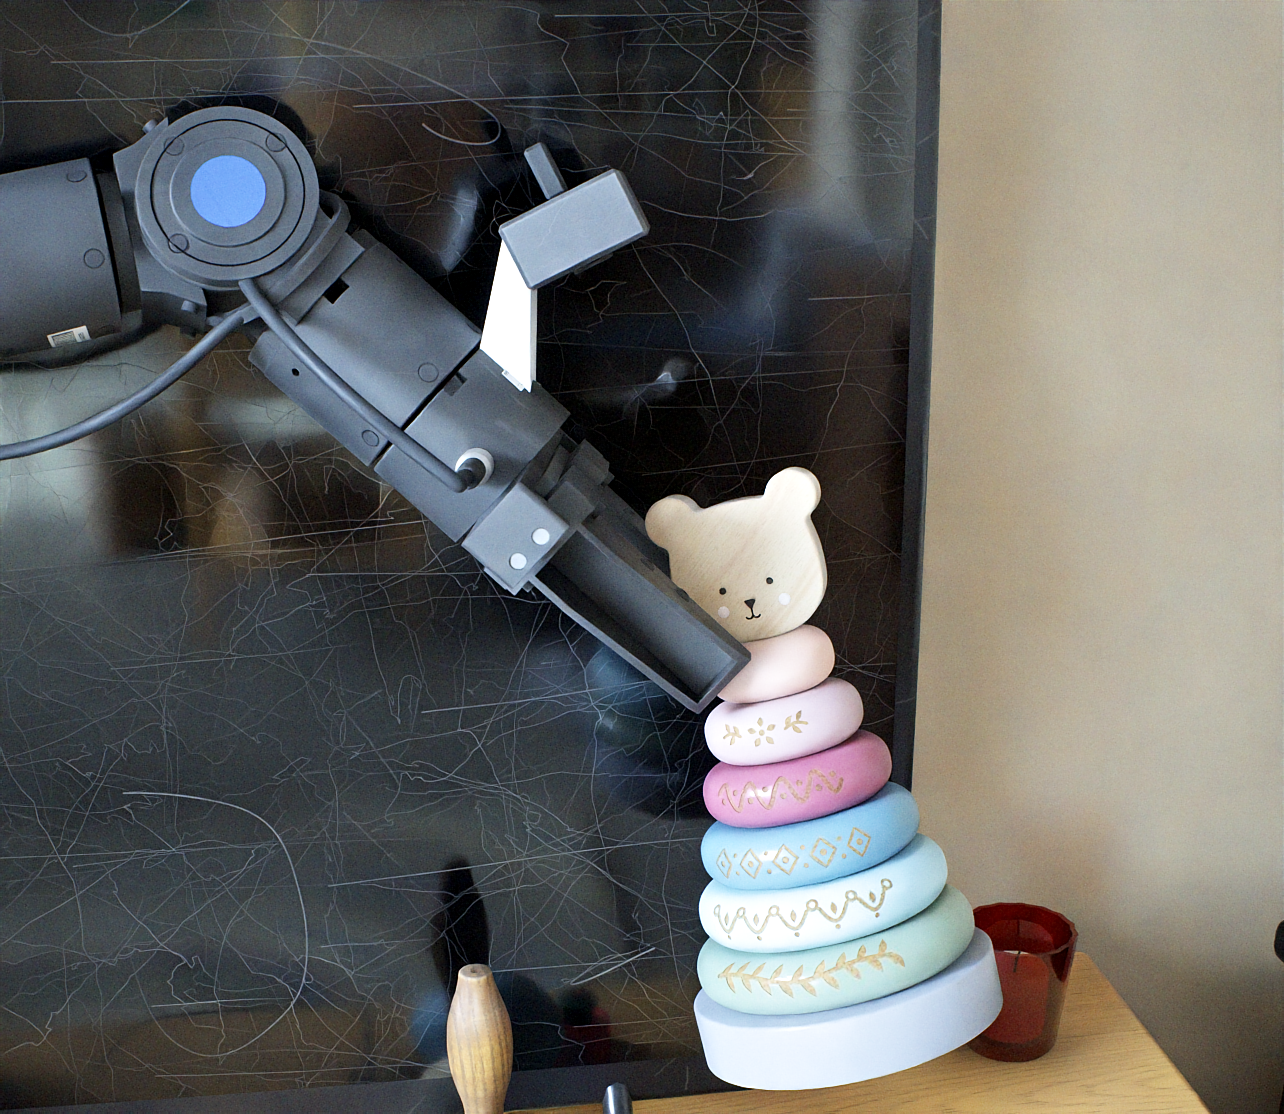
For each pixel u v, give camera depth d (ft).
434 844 2.532
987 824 3.642
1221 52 3.112
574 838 2.558
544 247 1.941
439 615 2.409
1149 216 3.213
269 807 2.479
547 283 1.957
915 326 2.347
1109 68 3.100
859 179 2.263
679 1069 2.725
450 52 2.139
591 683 2.474
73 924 2.504
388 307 1.963
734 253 2.279
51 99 2.094
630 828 2.563
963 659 3.499
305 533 2.343
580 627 2.442
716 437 2.368
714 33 2.170
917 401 2.386
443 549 2.376
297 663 2.407
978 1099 3.100
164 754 2.430
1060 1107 3.070
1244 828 3.731
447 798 2.509
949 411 3.307
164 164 1.899
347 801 2.491
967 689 3.524
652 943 2.637
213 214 1.906
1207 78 3.127
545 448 2.106
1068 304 3.258
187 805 2.461
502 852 2.551
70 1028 2.564
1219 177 3.201
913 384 2.377
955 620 3.466
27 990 2.532
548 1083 2.704
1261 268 3.277
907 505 2.439
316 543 2.350
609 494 2.205
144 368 2.234
